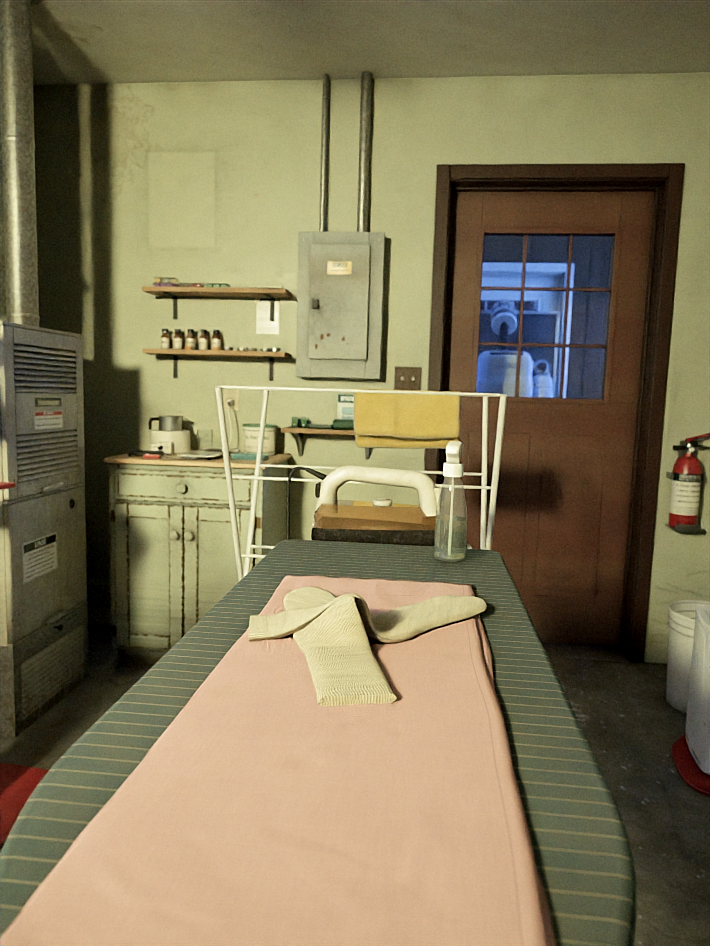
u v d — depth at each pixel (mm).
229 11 2320
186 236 2938
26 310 2305
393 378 2912
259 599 822
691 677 2137
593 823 405
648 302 2841
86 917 318
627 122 2698
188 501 2562
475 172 2767
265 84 2830
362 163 2762
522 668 635
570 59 2579
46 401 2247
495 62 2619
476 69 2679
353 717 521
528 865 361
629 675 2787
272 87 2829
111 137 2924
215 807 404
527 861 364
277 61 2662
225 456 1499
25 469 2156
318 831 384
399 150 2803
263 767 449
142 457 2631
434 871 354
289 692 563
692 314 2754
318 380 2947
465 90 2749
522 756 479
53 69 2785
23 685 2176
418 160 2799
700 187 2697
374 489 2976
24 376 2126
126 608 2632
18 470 2120
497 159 2766
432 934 314
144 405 3044
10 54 2198
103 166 2942
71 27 2454
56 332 2290
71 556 2449
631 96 2686
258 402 2987
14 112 2221
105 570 3155
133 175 2932
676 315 2761
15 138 2229
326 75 2752
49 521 2295
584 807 421
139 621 2642
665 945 1404
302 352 2846
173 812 398
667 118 2681
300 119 2831
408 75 2746
